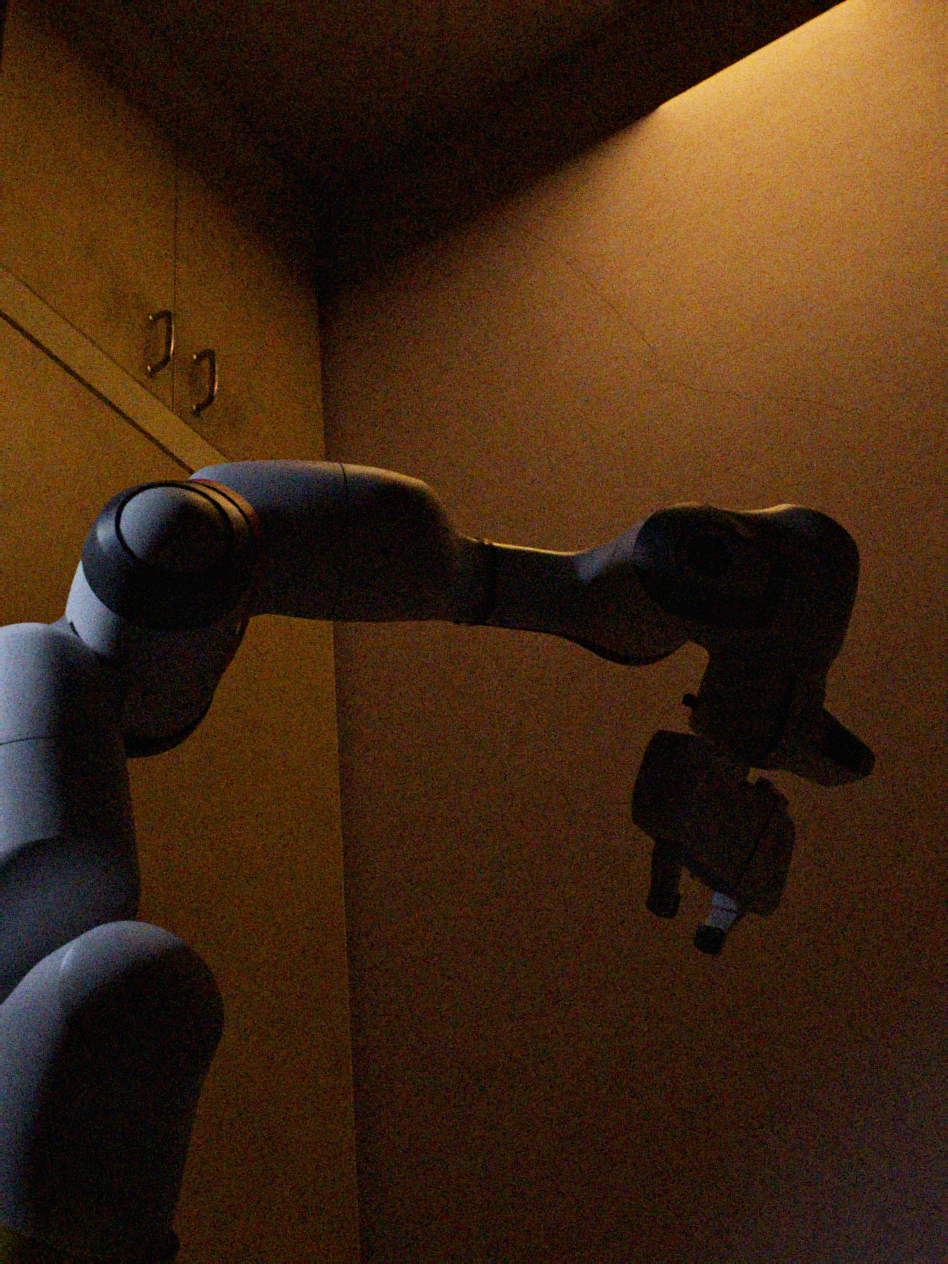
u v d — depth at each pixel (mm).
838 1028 2076
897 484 2383
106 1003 1034
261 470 1373
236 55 3144
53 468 2349
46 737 1199
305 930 2413
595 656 2515
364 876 2550
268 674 2582
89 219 2661
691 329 2709
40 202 2570
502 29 3142
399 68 3184
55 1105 1034
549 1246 2140
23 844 1157
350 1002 2460
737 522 1458
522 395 2835
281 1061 2261
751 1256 2007
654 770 1381
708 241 2777
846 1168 1997
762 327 2636
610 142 3005
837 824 2197
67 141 2695
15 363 2370
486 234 3064
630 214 2898
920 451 2388
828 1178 2002
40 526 2279
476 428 2855
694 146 2893
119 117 2854
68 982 1042
